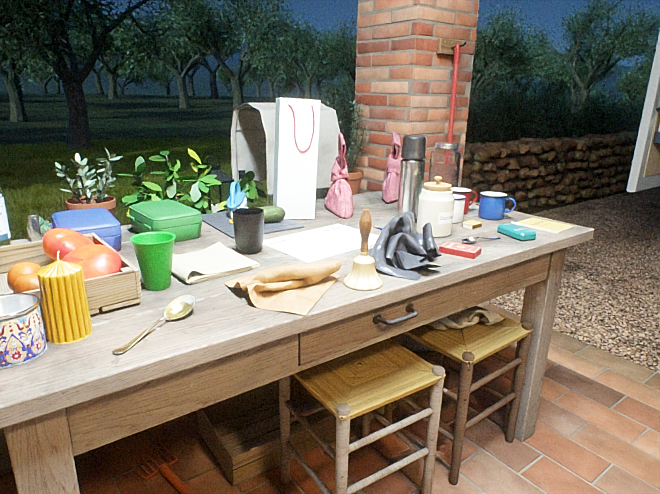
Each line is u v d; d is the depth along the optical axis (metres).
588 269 3.333
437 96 2.485
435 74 2.435
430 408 1.291
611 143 5.583
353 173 2.538
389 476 1.491
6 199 4.383
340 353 1.015
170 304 0.864
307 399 1.806
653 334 2.446
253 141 2.447
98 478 1.462
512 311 2.685
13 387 0.641
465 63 2.546
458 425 1.396
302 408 1.783
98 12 7.612
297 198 1.490
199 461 1.538
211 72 29.113
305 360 0.953
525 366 1.554
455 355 1.358
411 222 1.197
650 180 3.168
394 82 2.455
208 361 0.769
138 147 9.114
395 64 2.431
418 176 1.447
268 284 0.922
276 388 1.808
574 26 18.333
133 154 7.912
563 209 5.104
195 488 1.432
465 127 2.676
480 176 4.253
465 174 4.134
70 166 6.881
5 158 7.069
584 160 5.328
